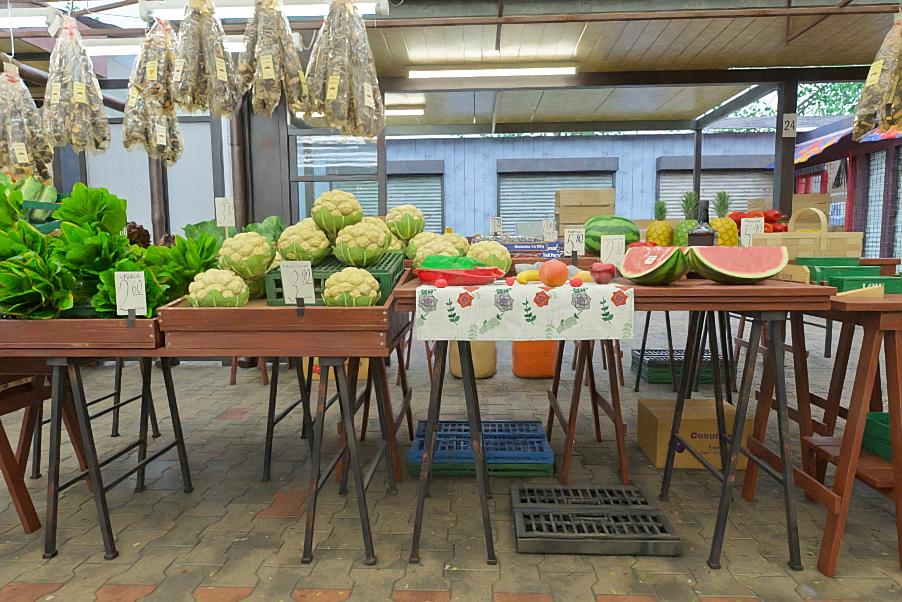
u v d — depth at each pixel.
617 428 2.150
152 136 2.331
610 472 2.298
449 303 1.499
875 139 5.779
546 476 2.257
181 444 2.129
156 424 2.780
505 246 2.092
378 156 4.228
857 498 2.043
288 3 2.273
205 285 1.586
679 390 2.002
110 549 1.685
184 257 1.799
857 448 1.523
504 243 2.091
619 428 2.147
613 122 5.730
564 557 1.676
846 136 6.977
